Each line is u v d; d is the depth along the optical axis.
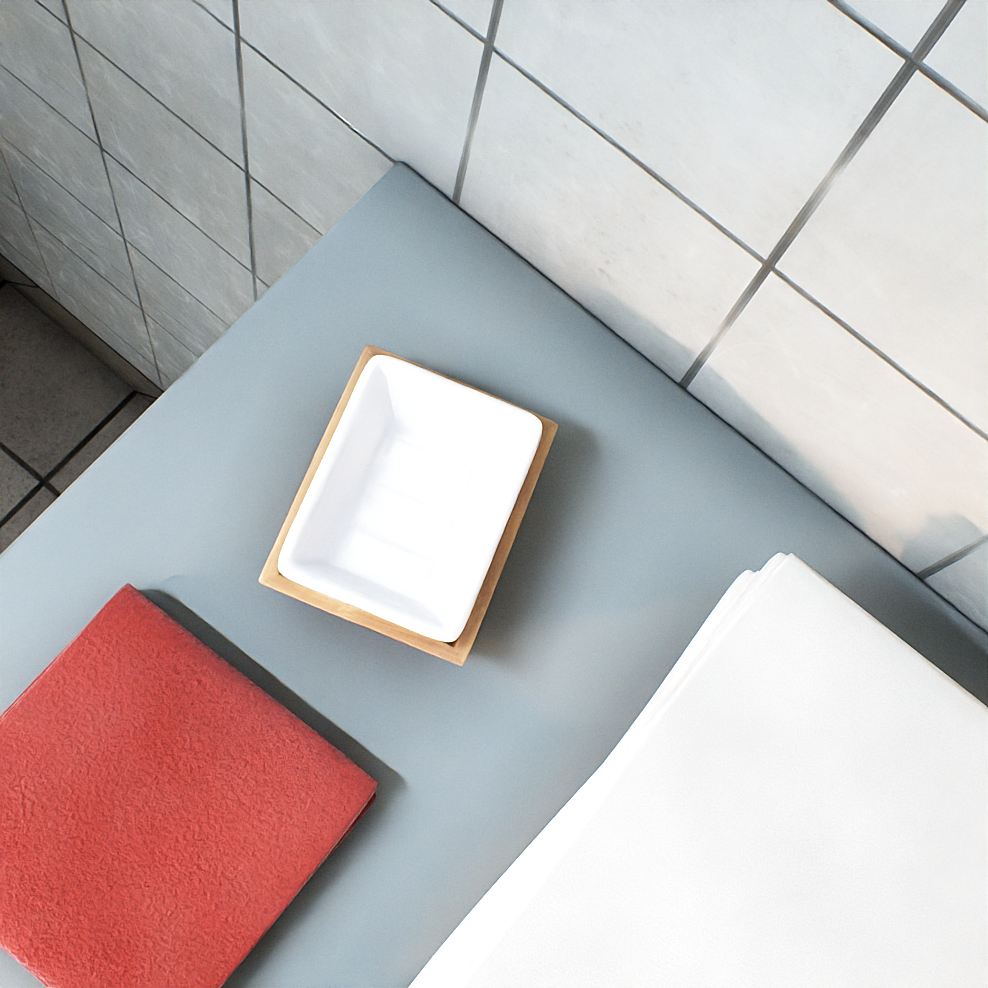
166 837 0.623
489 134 0.674
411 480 0.679
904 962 0.578
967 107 0.459
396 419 0.686
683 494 0.717
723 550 0.711
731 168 0.567
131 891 0.615
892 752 0.601
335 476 0.653
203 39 0.807
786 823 0.587
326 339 0.719
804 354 0.635
